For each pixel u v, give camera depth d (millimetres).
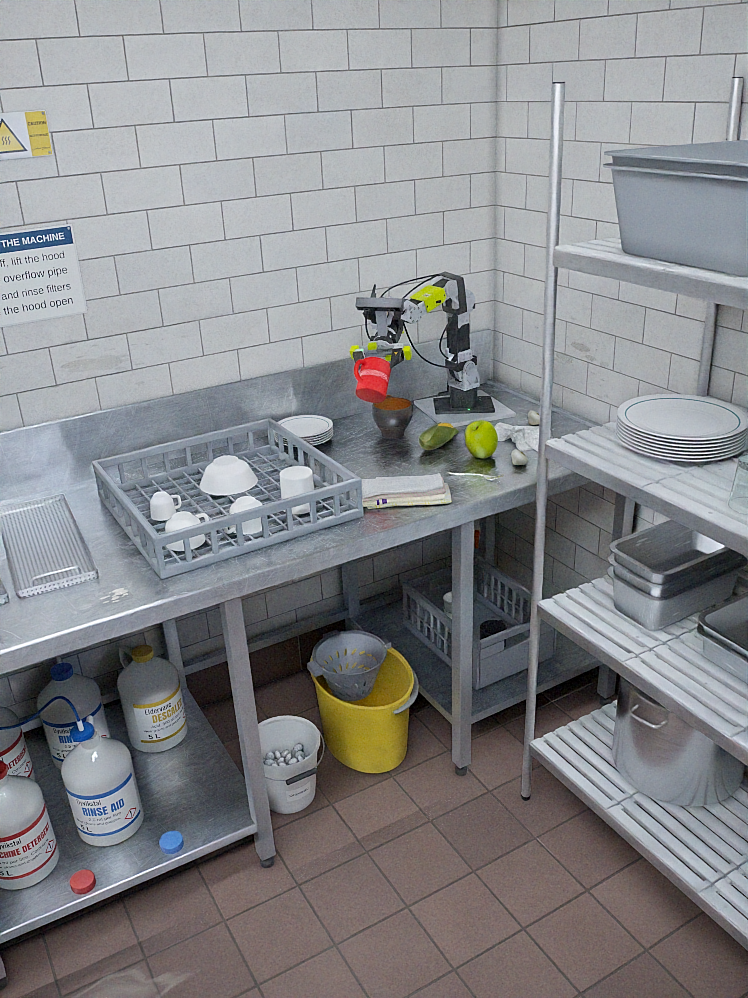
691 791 2006
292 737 2448
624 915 2018
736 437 1732
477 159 2565
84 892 1950
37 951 1993
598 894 2076
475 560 2848
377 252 2510
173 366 2323
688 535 2099
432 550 3050
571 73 2241
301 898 2108
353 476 2006
